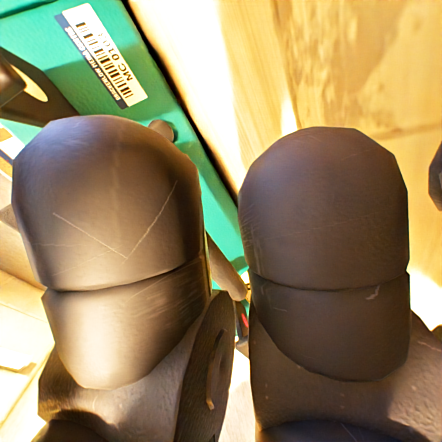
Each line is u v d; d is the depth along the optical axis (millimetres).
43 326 1259
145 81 96
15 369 986
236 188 134
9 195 1159
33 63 77
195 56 70
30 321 1211
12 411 876
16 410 867
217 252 98
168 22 71
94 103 89
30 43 75
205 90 81
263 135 66
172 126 108
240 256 165
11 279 1279
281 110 52
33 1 71
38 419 743
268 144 67
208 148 129
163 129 103
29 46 75
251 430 391
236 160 101
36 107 61
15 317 1154
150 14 79
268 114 57
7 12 69
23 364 1007
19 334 1115
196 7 54
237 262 166
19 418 808
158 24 78
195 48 67
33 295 1338
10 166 1111
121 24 85
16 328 1121
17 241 1253
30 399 881
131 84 93
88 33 81
